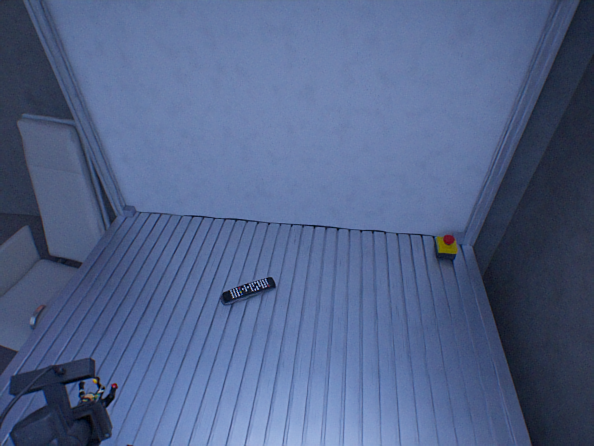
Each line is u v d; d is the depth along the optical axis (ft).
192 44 3.785
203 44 3.776
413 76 3.688
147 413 3.409
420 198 4.643
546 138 4.447
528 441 3.143
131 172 5.013
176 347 3.852
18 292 6.088
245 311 4.211
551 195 4.347
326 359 3.726
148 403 3.439
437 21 3.338
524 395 4.585
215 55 3.833
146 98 4.248
